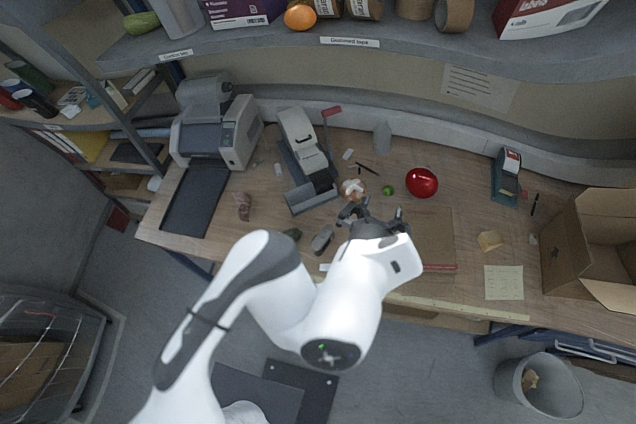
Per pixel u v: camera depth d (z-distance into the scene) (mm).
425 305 924
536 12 476
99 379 1801
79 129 1113
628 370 1136
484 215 1022
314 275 1016
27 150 1658
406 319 1559
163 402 275
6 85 1141
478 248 974
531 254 927
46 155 1750
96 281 2183
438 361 1628
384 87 1061
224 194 1209
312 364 348
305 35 594
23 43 1225
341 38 580
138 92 1080
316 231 1084
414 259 404
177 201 1227
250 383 958
